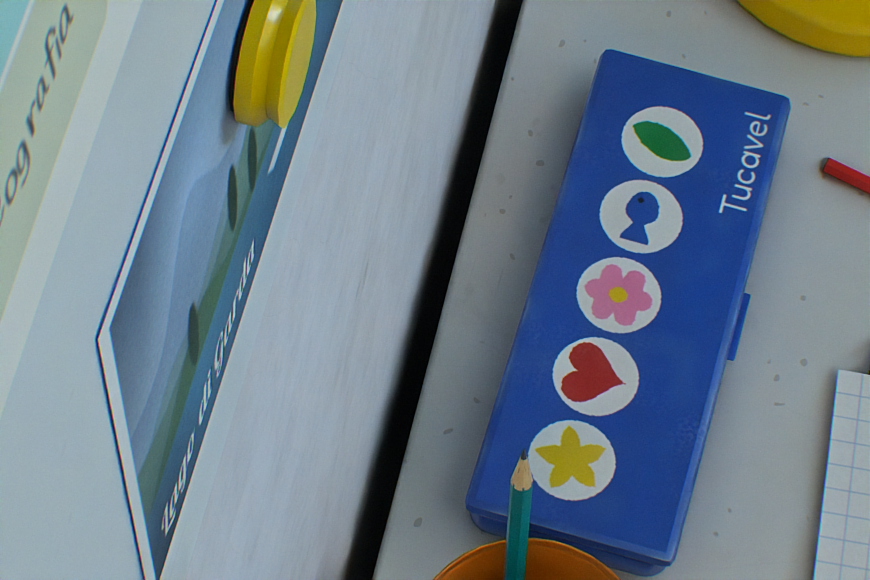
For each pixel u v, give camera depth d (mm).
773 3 945
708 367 855
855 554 850
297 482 646
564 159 927
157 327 343
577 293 867
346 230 629
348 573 880
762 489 866
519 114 936
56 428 292
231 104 360
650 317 864
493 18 981
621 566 841
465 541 853
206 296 379
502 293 899
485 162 925
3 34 227
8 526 278
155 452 364
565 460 837
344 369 703
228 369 419
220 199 372
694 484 866
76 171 271
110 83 278
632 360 856
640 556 824
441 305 1056
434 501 860
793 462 871
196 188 349
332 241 604
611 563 841
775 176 926
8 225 246
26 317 263
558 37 953
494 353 888
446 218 971
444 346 888
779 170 928
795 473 869
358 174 628
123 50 281
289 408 592
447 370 884
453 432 873
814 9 941
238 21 352
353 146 603
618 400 848
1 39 227
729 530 858
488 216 914
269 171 415
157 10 297
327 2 439
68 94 259
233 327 414
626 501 831
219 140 359
